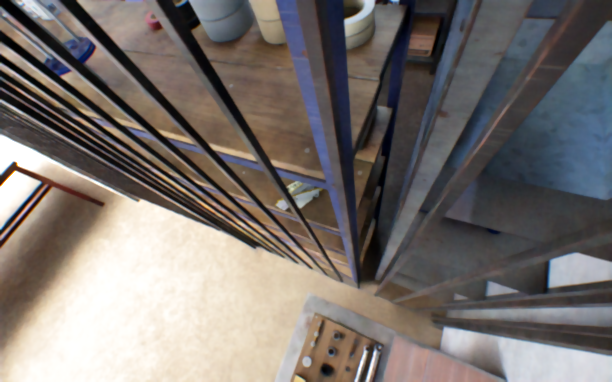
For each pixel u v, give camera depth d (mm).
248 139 286
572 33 94
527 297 744
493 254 785
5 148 3296
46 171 2918
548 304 391
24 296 2223
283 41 550
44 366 1908
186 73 579
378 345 885
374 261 1757
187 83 562
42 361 1929
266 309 1763
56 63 535
